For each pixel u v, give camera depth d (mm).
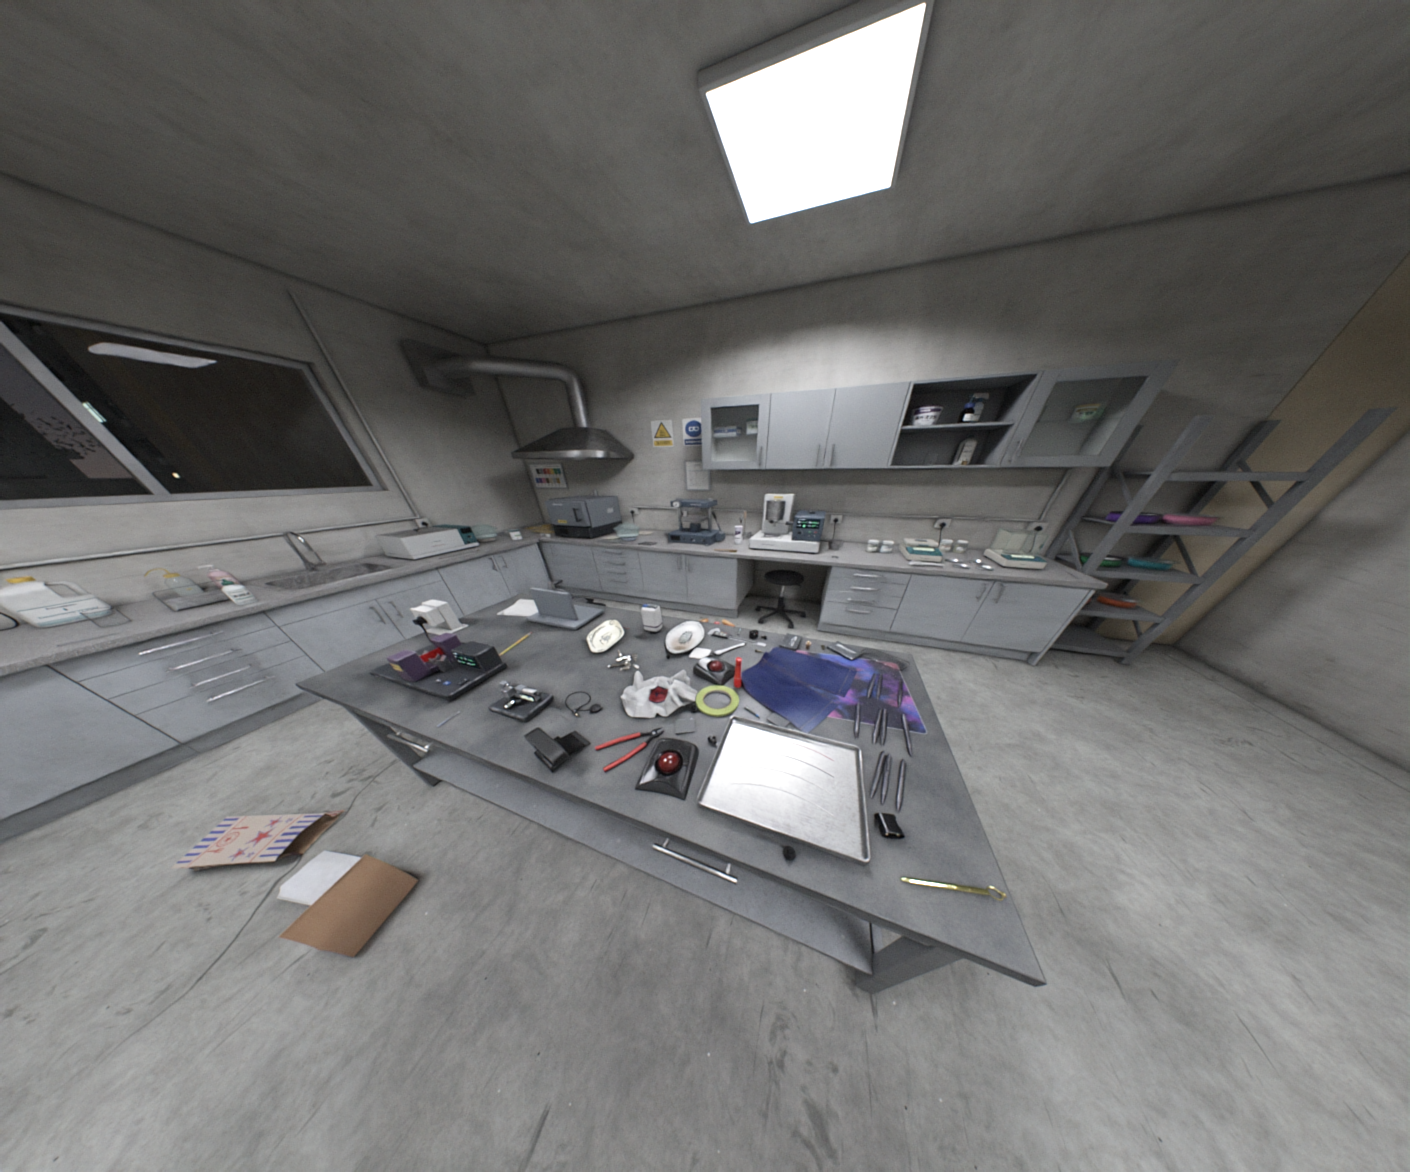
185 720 1386
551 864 1049
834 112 956
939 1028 736
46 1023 753
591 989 796
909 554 2073
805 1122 632
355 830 1153
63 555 1371
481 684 923
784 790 609
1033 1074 680
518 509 3354
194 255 1516
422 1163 597
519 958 847
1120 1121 630
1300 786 1282
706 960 841
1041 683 1903
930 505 2316
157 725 1327
